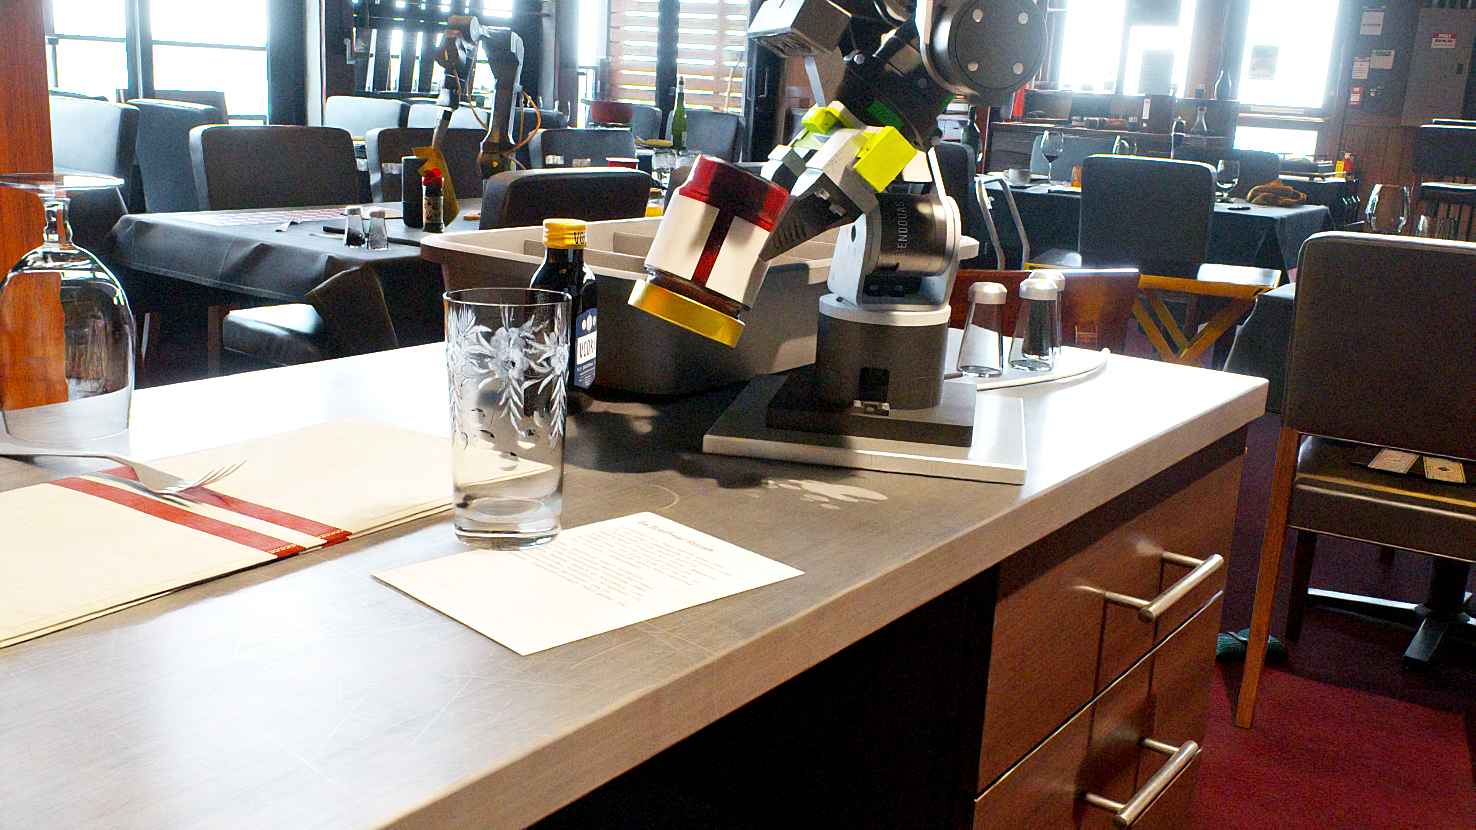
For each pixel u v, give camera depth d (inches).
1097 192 196.58
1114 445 41.66
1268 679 116.26
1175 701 51.66
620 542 30.59
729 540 31.24
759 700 41.11
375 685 23.15
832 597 28.33
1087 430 43.29
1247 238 201.77
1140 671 47.52
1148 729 49.48
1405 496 102.84
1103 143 257.97
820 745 40.12
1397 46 418.24
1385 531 102.26
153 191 188.97
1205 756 102.06
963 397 41.58
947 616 37.11
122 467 33.71
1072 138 261.74
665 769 43.62
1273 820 93.71
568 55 296.35
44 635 24.37
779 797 41.25
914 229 38.32
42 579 26.42
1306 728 107.68
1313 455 111.32
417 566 28.47
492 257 44.96
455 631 25.47
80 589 26.05
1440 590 126.45
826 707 39.79
